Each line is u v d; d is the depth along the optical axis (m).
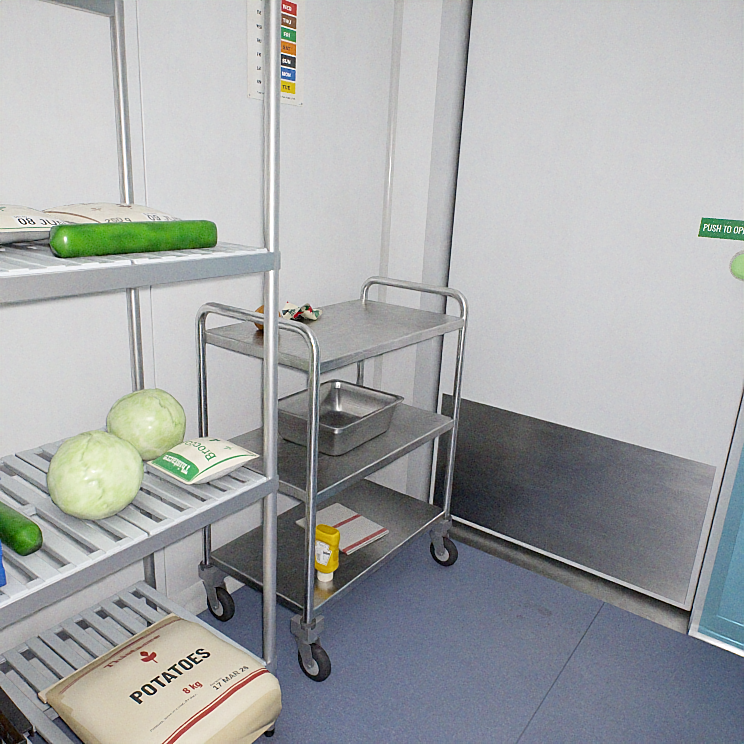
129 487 1.060
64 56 1.234
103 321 1.425
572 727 1.517
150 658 1.229
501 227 2.019
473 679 1.647
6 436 1.304
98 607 1.512
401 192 2.148
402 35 2.024
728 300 1.686
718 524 1.767
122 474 1.044
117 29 1.244
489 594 1.990
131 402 1.247
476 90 1.973
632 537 1.976
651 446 1.886
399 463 2.401
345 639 1.764
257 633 1.769
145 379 1.549
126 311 1.466
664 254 1.755
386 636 1.784
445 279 2.174
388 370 2.339
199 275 1.001
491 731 1.494
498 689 1.619
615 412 1.928
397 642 1.764
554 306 1.971
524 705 1.573
